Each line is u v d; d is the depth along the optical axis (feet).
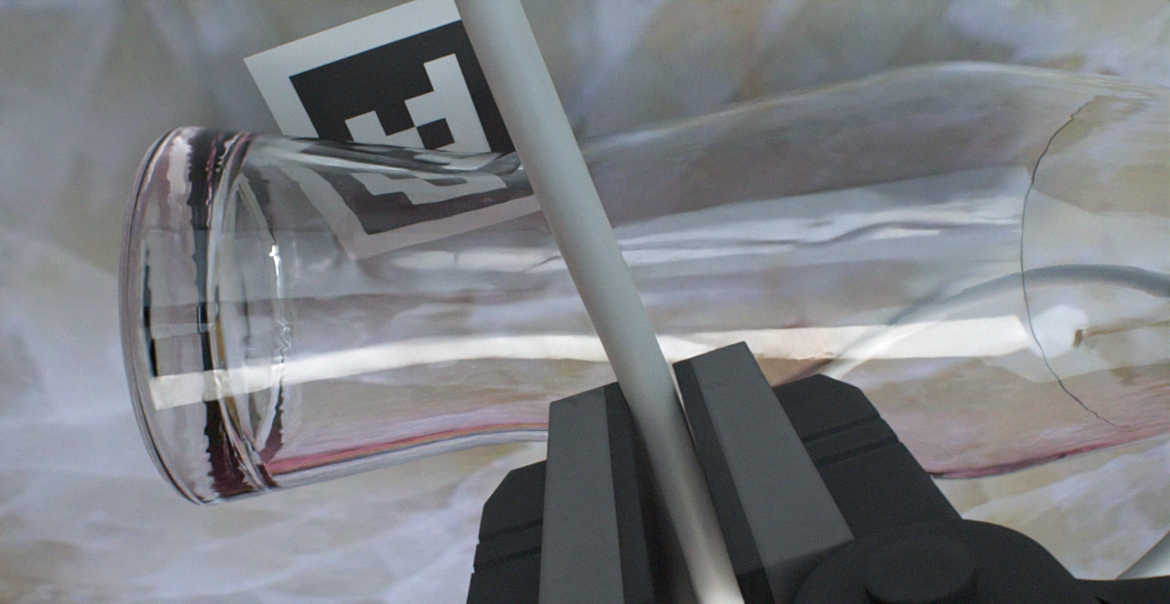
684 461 0.256
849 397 0.241
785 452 0.198
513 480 0.263
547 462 0.234
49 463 0.648
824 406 0.241
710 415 0.228
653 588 0.172
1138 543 0.978
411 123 0.519
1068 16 0.537
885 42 0.531
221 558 0.747
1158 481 0.900
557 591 0.178
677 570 0.245
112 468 0.661
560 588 0.179
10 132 0.484
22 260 0.537
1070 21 0.539
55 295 0.557
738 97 0.541
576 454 0.233
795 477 0.187
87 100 0.480
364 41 0.484
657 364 0.248
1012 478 0.849
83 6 0.448
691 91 0.534
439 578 0.809
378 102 0.507
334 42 0.481
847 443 0.219
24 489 0.661
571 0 0.487
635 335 0.242
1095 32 0.547
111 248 0.541
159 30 0.463
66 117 0.484
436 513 0.749
